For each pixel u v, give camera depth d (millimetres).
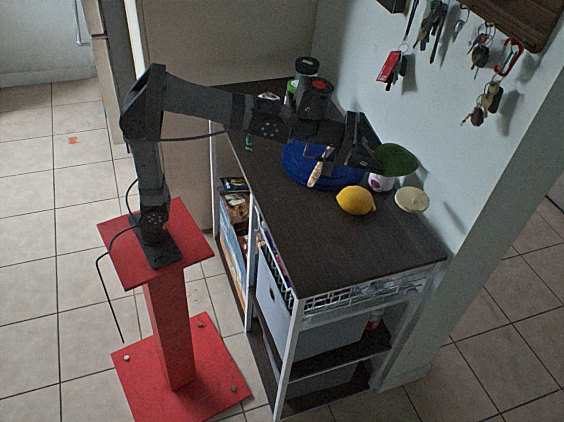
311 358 1417
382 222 1200
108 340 1798
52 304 1888
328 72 1630
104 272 2017
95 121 2762
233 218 1768
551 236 2382
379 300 1223
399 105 1254
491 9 879
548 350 1916
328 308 1194
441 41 1047
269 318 1430
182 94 835
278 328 1350
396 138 1300
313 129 911
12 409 1592
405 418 1676
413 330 1420
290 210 1204
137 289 1970
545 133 900
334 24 1518
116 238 1142
